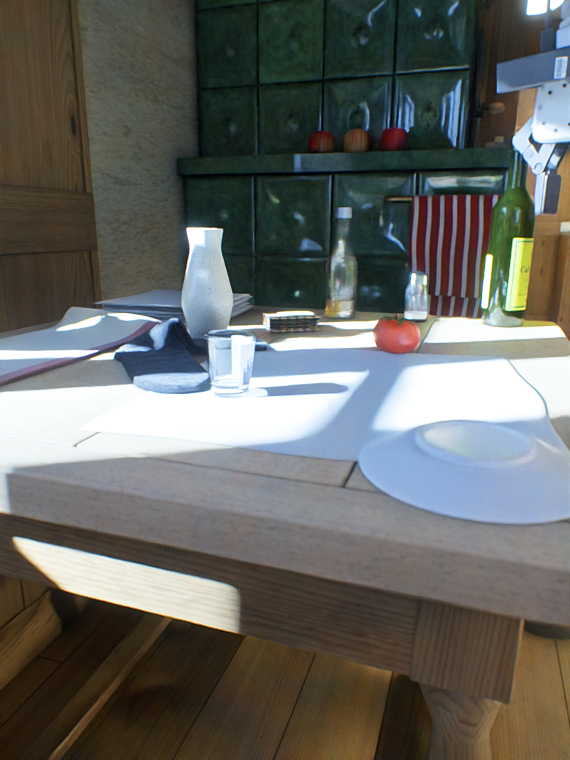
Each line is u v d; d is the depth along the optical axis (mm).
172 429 438
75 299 1260
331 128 1612
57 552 492
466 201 1375
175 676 1184
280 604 429
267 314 880
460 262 1408
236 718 1084
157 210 1569
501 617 372
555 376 609
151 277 1571
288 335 831
